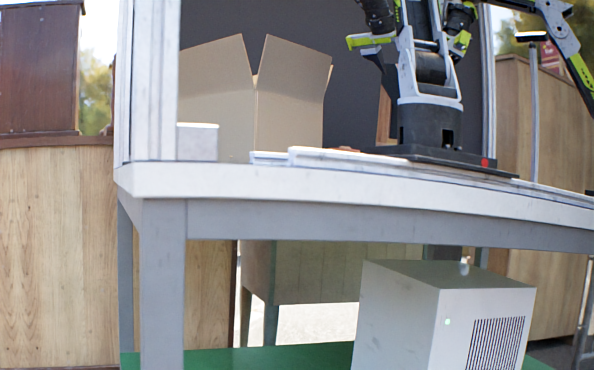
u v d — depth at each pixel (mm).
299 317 2531
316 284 1625
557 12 651
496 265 1864
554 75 1604
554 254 1855
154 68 412
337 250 1608
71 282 1443
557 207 536
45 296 1438
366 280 1075
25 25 1228
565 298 1950
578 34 17720
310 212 479
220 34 1217
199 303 1542
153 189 435
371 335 1058
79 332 1489
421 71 539
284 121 934
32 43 1249
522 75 1578
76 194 1377
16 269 1398
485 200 507
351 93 1330
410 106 537
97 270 1450
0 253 1376
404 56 555
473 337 851
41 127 1326
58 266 1423
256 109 881
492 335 863
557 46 710
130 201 645
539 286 1879
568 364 1811
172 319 481
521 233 543
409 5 571
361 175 468
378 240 502
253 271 1747
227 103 933
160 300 474
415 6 570
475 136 1447
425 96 524
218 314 1564
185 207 456
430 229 512
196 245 1490
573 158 1747
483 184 514
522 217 526
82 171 1363
